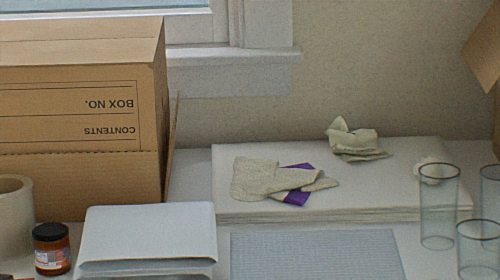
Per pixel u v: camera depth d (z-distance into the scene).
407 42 2.773
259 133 2.852
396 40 2.772
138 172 2.391
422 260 2.235
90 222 2.225
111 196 2.417
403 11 2.751
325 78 2.805
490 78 2.392
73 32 2.540
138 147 2.394
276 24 2.747
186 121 2.847
